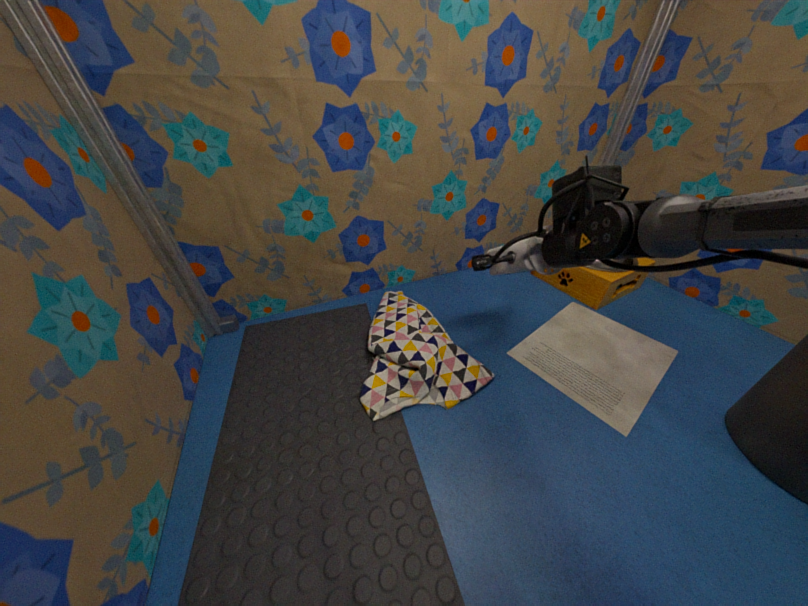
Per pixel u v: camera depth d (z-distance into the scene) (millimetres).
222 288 559
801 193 152
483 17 484
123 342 335
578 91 642
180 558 298
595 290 639
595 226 284
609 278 614
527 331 593
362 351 540
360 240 626
